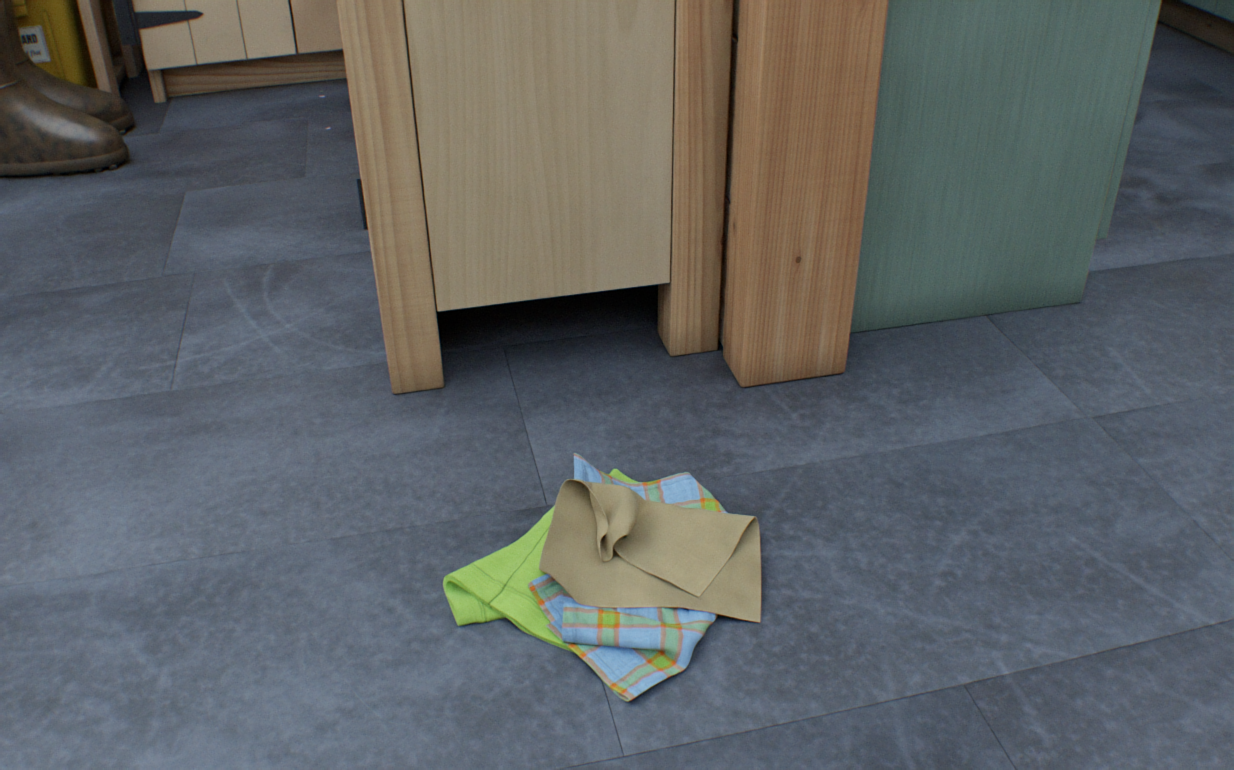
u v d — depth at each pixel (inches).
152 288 56.61
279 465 43.59
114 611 36.73
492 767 31.32
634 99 42.74
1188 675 33.43
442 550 39.24
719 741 31.97
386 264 44.17
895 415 45.80
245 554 39.16
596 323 52.63
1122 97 47.53
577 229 45.34
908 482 42.02
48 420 46.50
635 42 41.46
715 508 40.40
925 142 46.60
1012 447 43.76
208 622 36.30
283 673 34.39
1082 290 53.26
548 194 44.17
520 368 49.36
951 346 50.37
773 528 39.94
